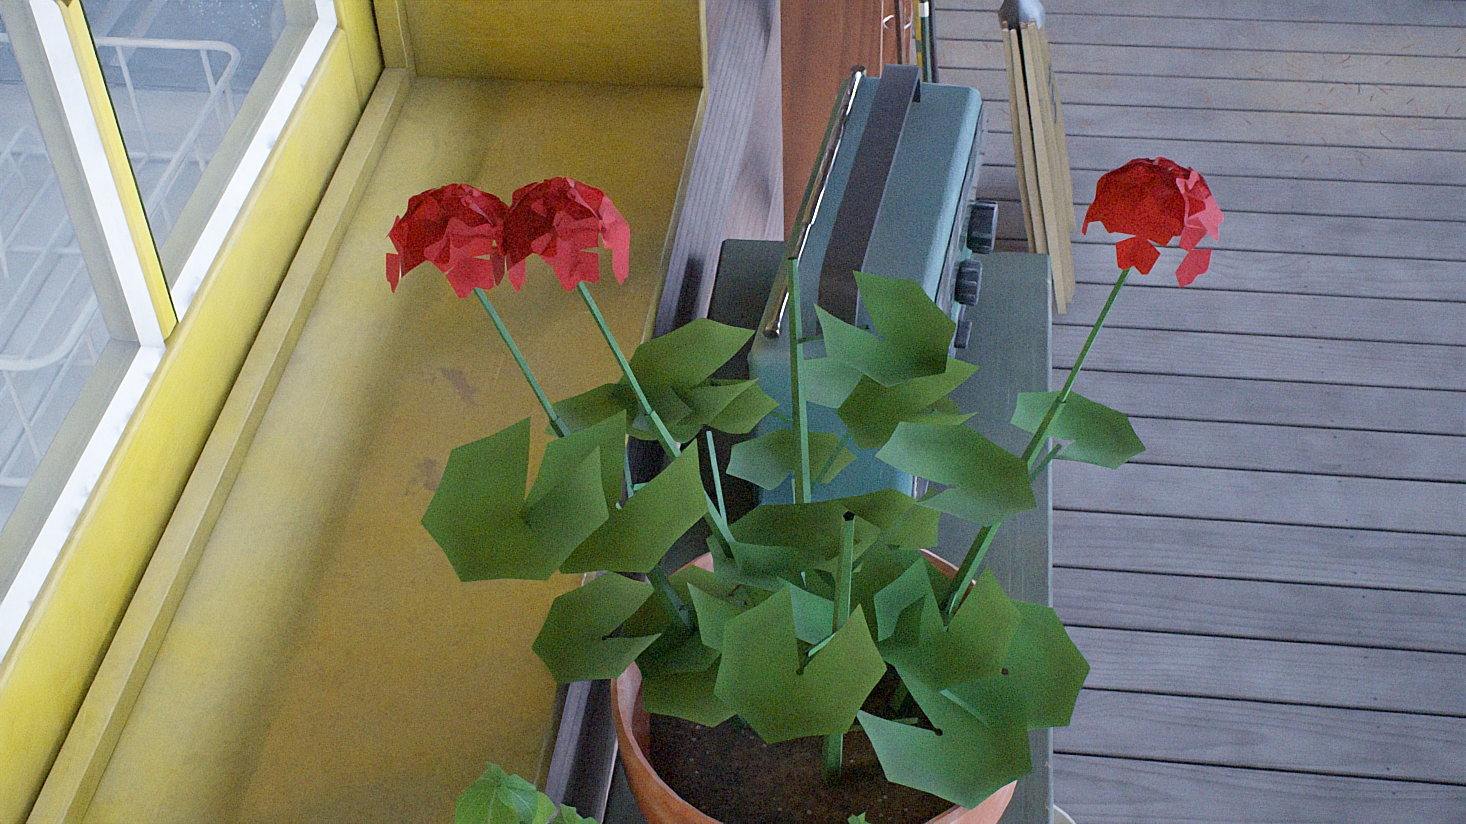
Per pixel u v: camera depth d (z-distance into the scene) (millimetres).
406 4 1018
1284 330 2559
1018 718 650
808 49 1403
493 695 720
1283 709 2084
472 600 756
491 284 547
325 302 902
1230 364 2512
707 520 647
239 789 691
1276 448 2390
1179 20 3157
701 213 1180
